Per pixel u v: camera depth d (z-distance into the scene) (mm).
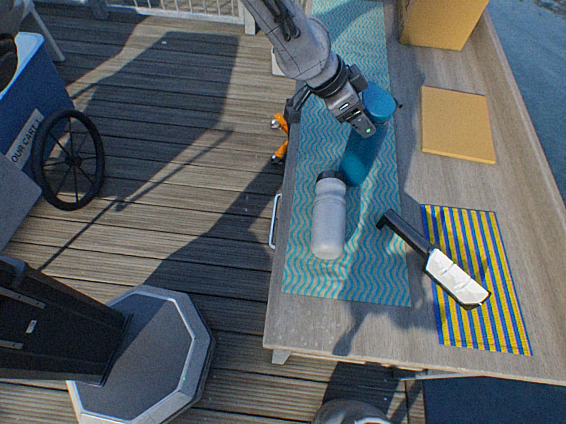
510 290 666
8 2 326
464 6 965
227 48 2419
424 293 659
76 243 1589
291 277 665
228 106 2107
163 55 2351
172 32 2497
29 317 713
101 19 2552
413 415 1272
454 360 597
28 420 1220
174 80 2217
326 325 621
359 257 693
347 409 972
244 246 1611
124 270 1528
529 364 598
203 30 2533
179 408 1097
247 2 377
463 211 759
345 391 1305
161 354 1124
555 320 640
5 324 654
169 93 2151
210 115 2061
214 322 1423
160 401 1054
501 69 928
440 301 649
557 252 668
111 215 1673
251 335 1402
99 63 2282
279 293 649
